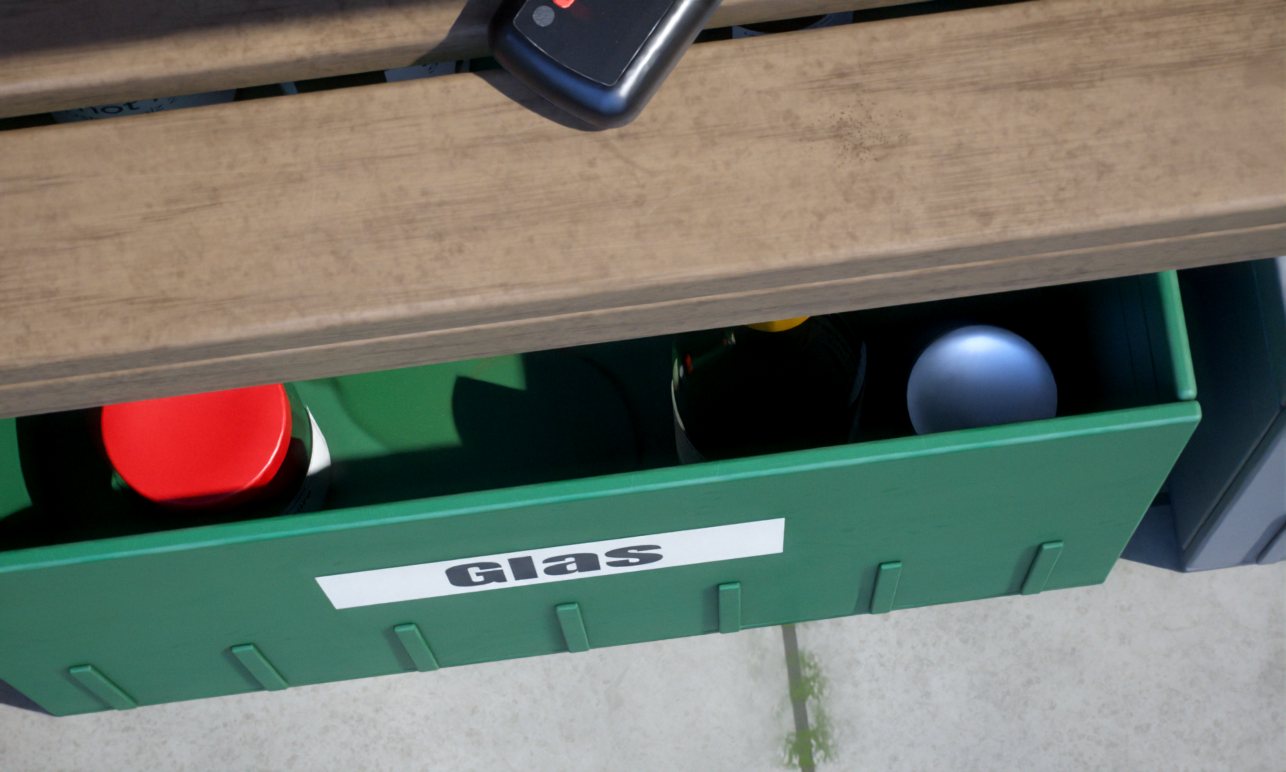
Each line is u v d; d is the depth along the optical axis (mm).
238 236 706
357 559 977
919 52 713
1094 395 1105
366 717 1182
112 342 701
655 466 1195
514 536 973
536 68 700
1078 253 721
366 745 1179
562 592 1070
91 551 934
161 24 719
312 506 1161
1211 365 1071
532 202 706
